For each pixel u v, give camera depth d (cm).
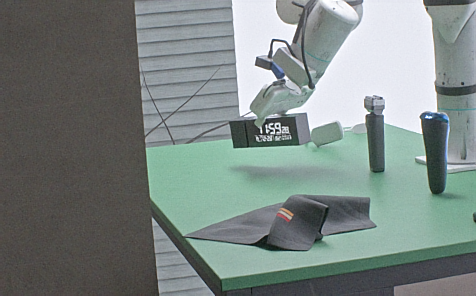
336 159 236.0
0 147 147.1
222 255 157.1
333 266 148.5
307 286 149.0
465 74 210.4
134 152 152.5
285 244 157.8
